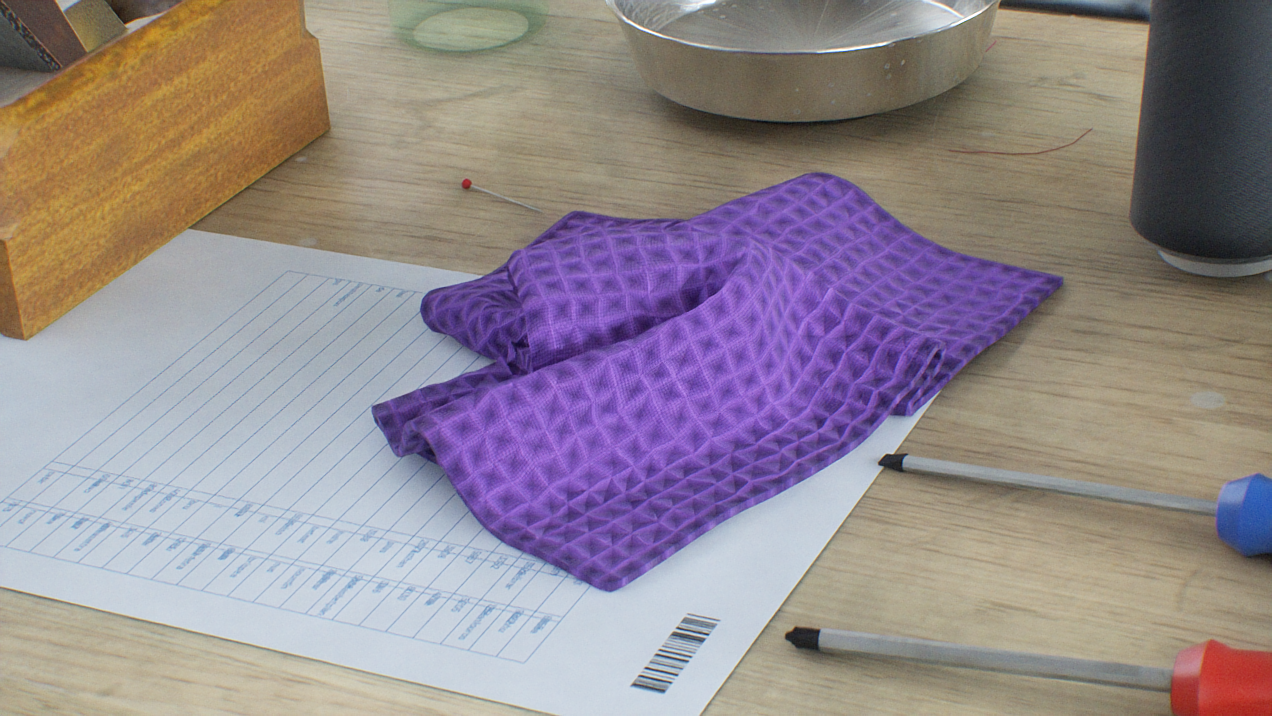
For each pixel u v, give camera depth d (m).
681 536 0.742
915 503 0.757
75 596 0.743
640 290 0.790
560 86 1.040
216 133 0.953
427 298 0.863
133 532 0.770
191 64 0.934
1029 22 1.065
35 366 0.864
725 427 0.787
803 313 0.814
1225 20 0.822
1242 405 0.793
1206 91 0.832
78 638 0.726
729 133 0.990
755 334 0.788
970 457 0.777
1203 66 0.830
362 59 1.078
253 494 0.785
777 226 0.872
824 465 0.775
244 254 0.926
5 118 0.859
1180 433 0.781
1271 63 0.827
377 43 1.092
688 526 0.746
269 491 0.785
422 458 0.796
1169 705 0.667
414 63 1.070
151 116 0.919
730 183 0.952
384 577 0.741
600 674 0.694
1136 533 0.736
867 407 0.794
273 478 0.792
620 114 1.012
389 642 0.713
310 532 0.764
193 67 0.935
